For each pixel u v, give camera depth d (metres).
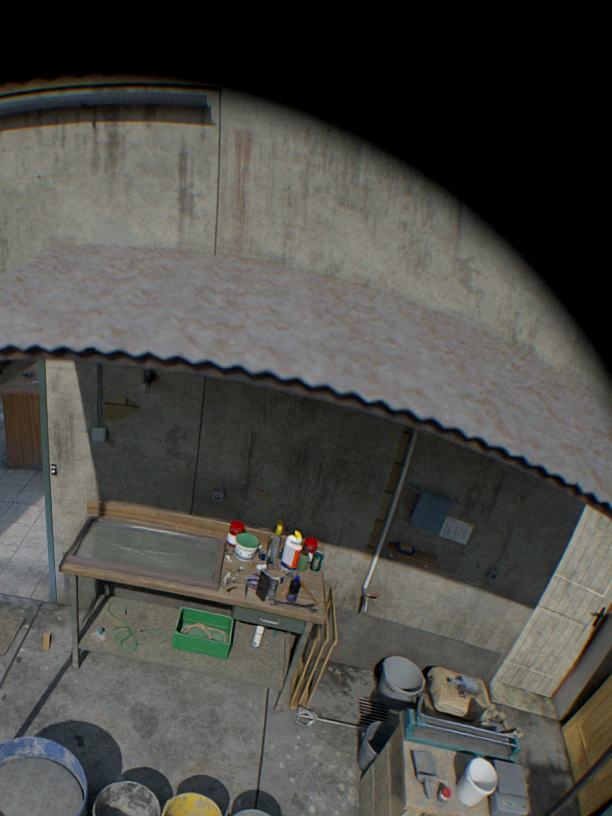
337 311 1.549
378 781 2.729
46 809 2.667
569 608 2.834
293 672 3.140
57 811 2.667
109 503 3.289
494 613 2.932
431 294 1.733
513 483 2.268
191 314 1.399
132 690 3.542
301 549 2.903
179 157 1.609
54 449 3.132
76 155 1.696
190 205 1.817
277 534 2.926
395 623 3.294
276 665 3.387
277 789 3.048
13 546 4.574
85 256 1.931
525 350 1.679
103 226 2.010
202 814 2.815
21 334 1.313
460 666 3.336
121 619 3.651
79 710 3.436
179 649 3.467
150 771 3.146
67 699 3.493
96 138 1.597
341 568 3.154
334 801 2.979
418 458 2.444
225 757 3.203
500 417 1.135
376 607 3.269
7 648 3.774
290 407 2.519
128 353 1.259
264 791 3.043
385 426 2.392
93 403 2.838
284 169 1.511
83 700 3.488
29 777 2.791
